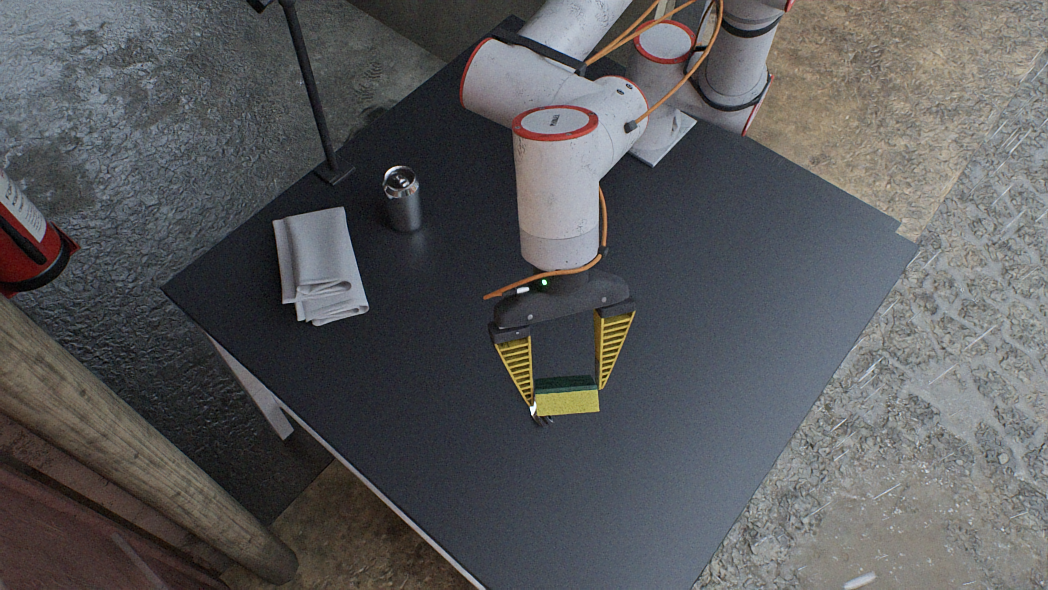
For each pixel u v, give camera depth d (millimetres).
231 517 1330
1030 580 1826
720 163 1468
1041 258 2321
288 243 1313
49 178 2409
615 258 1347
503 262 1339
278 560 1641
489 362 1234
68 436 860
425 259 1340
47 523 957
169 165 2445
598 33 826
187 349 2097
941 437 2010
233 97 2610
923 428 2024
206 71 2675
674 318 1283
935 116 2609
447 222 1384
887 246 1369
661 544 1086
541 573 1062
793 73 2713
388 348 1245
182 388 2035
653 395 1208
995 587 1817
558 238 683
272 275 1317
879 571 1827
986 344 2161
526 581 1056
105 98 2597
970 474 1957
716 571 1821
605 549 1081
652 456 1154
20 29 2771
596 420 1184
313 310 1237
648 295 1307
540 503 1114
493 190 1425
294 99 2610
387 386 1209
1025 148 2556
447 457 1149
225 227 2319
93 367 2065
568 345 1253
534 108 689
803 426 2015
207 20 2817
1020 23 2868
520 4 2245
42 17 2808
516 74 742
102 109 2570
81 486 1155
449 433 1169
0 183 1303
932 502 1924
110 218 2330
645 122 764
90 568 937
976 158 2530
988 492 1934
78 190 2386
